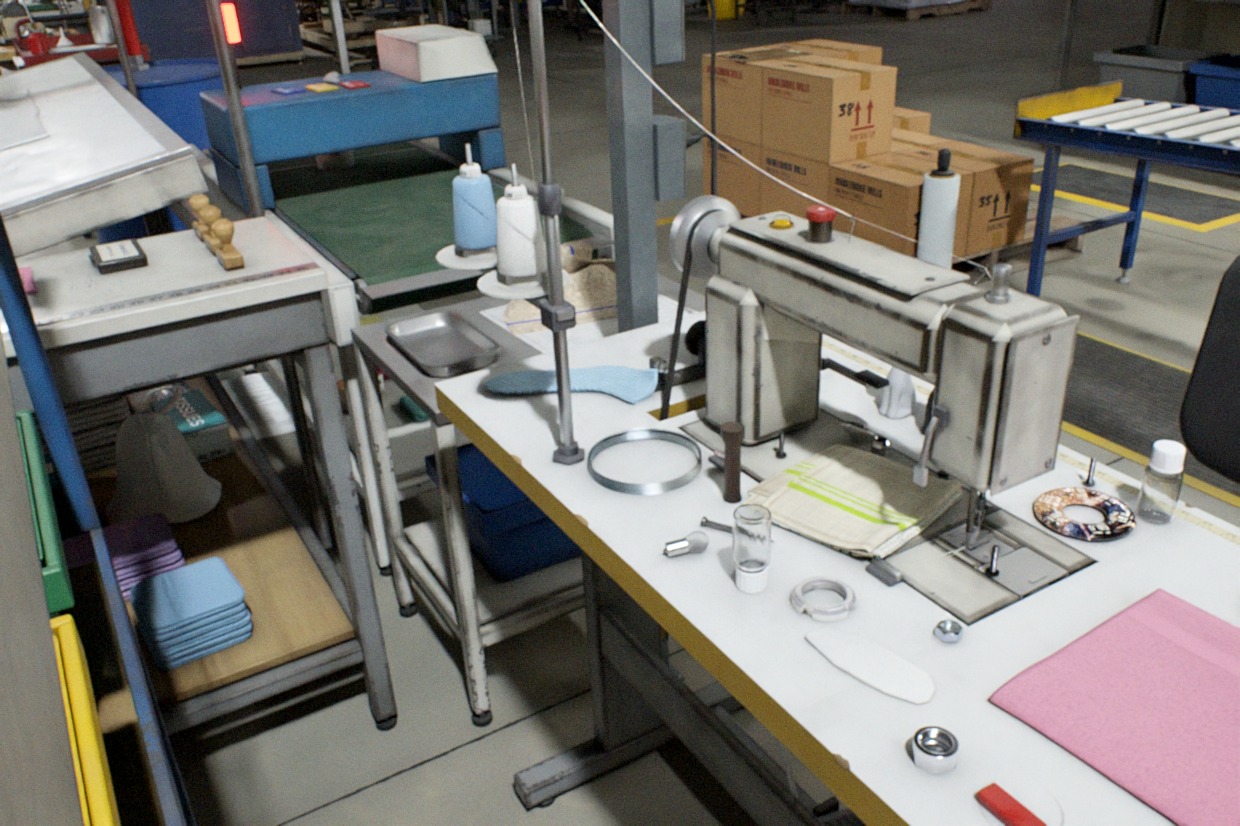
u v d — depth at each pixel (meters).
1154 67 5.175
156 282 1.518
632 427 1.329
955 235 3.717
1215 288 3.733
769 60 4.108
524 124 6.876
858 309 1.027
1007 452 0.935
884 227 3.667
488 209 1.299
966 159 3.807
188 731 1.957
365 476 2.247
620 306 1.681
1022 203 3.838
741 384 1.219
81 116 2.126
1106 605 0.970
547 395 1.424
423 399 1.675
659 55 1.497
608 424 1.340
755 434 1.244
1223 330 1.515
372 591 1.803
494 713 1.964
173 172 1.717
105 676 1.188
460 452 2.084
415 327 1.917
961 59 8.443
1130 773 0.781
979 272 3.928
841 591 0.998
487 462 2.121
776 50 4.313
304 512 2.639
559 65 9.094
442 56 2.530
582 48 9.986
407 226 2.322
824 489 1.144
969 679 0.890
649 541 1.097
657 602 1.028
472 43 2.555
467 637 1.839
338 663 1.827
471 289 2.119
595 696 1.756
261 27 9.626
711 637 0.954
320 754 1.890
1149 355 3.253
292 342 1.561
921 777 0.796
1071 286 3.813
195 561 2.073
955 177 3.429
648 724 1.813
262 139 2.388
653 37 1.486
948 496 1.108
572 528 1.170
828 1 12.081
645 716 1.801
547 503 1.216
